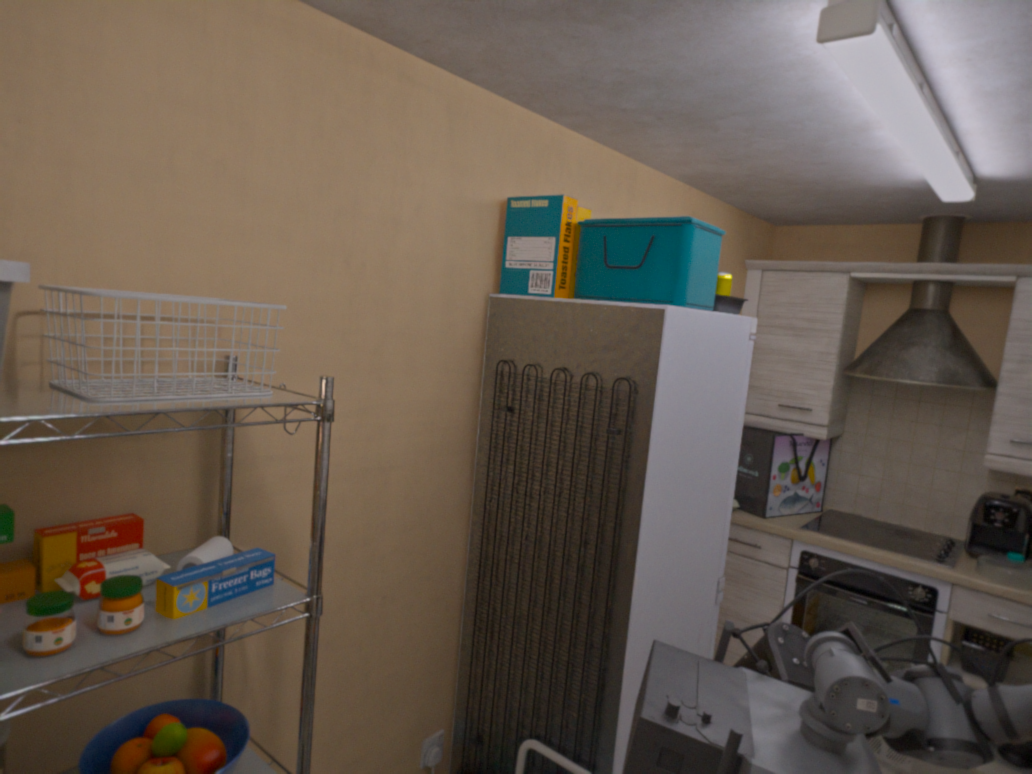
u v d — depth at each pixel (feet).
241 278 4.373
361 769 5.848
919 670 3.487
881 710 2.375
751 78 5.043
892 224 10.550
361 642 5.634
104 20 3.597
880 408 10.715
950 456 10.145
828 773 2.402
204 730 3.972
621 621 5.361
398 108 5.144
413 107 5.253
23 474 3.604
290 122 4.482
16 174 3.399
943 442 10.195
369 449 5.401
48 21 3.415
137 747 3.768
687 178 8.571
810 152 6.899
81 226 3.645
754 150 7.001
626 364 5.254
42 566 3.511
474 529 6.358
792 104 5.529
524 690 6.030
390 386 5.476
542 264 5.900
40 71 3.417
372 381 5.325
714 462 6.163
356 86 4.832
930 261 9.590
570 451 5.622
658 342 5.072
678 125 6.362
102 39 3.601
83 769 3.588
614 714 5.433
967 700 3.356
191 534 4.362
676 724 2.484
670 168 8.111
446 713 6.636
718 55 4.676
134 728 4.031
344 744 5.653
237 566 3.647
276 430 4.728
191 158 4.030
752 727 2.570
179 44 3.894
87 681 4.007
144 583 3.678
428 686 6.371
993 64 4.466
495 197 6.117
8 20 3.295
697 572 6.224
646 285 5.469
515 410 5.988
